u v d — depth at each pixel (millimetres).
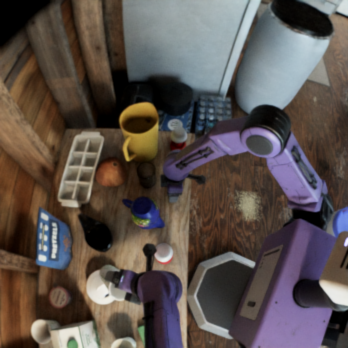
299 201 640
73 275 823
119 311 847
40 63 684
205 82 1685
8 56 467
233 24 1172
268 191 1959
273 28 1206
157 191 948
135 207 800
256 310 615
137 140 781
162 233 929
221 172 1888
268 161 562
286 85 1607
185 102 1546
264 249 793
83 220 739
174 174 743
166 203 950
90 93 1386
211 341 1679
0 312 689
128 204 883
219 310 1479
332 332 612
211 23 1159
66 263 783
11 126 538
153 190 945
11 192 749
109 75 1288
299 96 2221
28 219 908
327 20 1234
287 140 517
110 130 935
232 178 1902
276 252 667
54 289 737
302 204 647
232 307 1500
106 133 929
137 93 1582
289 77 1523
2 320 695
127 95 1565
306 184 590
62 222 769
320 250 623
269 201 1947
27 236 909
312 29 1143
